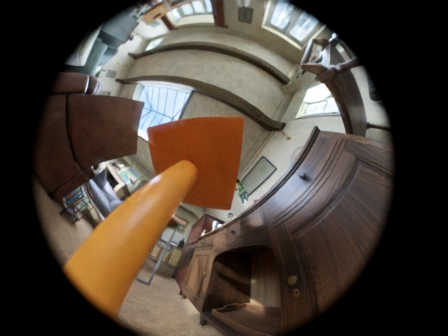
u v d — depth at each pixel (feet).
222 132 0.936
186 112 6.046
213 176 1.221
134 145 1.939
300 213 0.553
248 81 3.958
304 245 0.268
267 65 2.302
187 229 8.886
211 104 5.479
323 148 0.459
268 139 4.961
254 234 1.017
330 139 0.332
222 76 4.119
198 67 3.798
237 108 5.098
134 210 0.325
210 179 1.253
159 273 1.558
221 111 5.628
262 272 0.818
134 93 5.095
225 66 3.530
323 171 0.430
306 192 0.602
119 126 1.110
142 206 0.382
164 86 5.199
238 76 3.891
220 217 5.669
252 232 1.078
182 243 6.430
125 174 7.486
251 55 2.078
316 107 1.590
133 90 4.829
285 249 0.424
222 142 0.989
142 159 9.390
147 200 0.437
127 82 3.540
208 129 0.948
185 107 5.797
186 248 3.487
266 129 5.403
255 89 4.189
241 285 0.657
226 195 1.336
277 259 0.402
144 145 8.304
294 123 2.676
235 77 3.991
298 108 2.221
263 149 5.170
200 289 0.570
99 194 1.318
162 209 0.493
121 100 0.737
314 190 0.497
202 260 1.532
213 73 4.054
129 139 1.645
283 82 2.902
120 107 0.833
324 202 0.309
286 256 0.345
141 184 9.179
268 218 0.994
